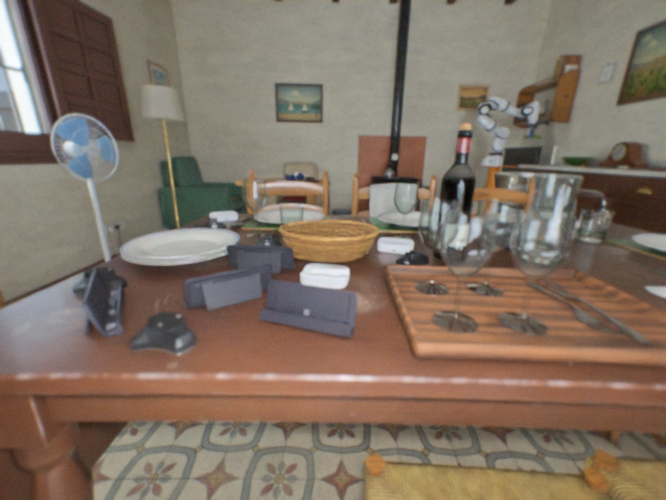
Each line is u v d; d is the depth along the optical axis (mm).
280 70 3881
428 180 4276
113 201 2779
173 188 3159
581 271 689
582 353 377
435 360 379
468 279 620
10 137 1907
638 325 465
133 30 3033
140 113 2838
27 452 432
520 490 548
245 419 433
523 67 3873
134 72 3046
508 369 367
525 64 3863
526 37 3780
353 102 3986
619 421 432
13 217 1950
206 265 678
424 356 379
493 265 715
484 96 3960
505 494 541
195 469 1015
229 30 3759
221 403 425
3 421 415
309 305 451
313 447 1092
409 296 540
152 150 3340
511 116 4036
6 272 1917
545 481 564
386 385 350
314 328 431
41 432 421
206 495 941
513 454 1088
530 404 425
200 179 3903
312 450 1082
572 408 426
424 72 3886
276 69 3878
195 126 4076
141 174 3161
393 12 3702
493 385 349
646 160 2509
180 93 3911
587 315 482
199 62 3859
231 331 431
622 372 369
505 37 3779
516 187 1844
